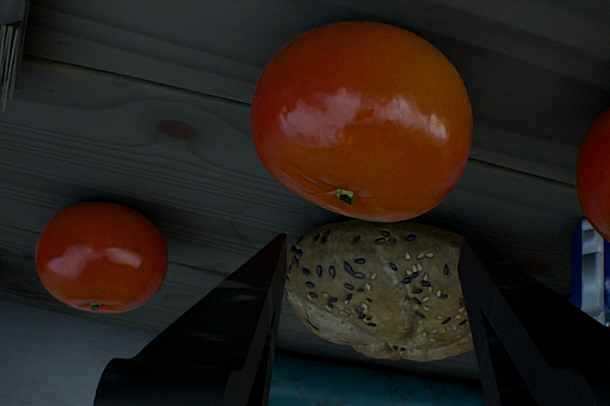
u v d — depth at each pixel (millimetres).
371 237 328
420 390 605
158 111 294
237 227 392
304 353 620
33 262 498
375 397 593
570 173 295
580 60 229
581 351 132
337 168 210
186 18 238
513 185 311
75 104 297
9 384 602
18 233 449
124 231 357
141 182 357
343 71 202
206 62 260
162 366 118
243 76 265
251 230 393
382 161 206
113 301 365
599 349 133
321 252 334
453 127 210
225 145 313
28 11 240
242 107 285
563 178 300
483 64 240
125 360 119
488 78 246
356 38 207
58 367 618
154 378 114
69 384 615
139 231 362
